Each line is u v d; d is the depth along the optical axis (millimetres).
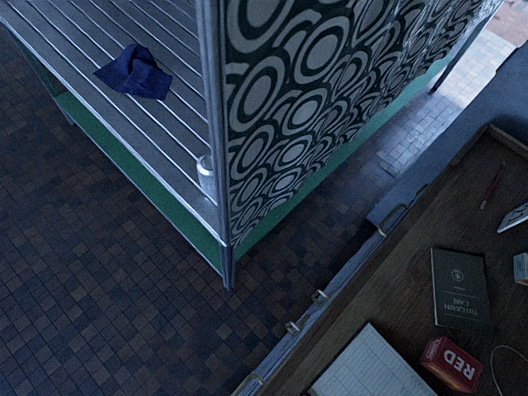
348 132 964
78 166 1701
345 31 452
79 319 1376
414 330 602
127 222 1586
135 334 1368
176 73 1091
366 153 1895
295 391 542
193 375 1319
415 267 657
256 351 1378
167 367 1324
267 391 539
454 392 561
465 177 769
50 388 1260
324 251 1603
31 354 1305
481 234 704
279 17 336
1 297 1390
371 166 1856
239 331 1407
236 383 1319
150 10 1224
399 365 564
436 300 624
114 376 1295
